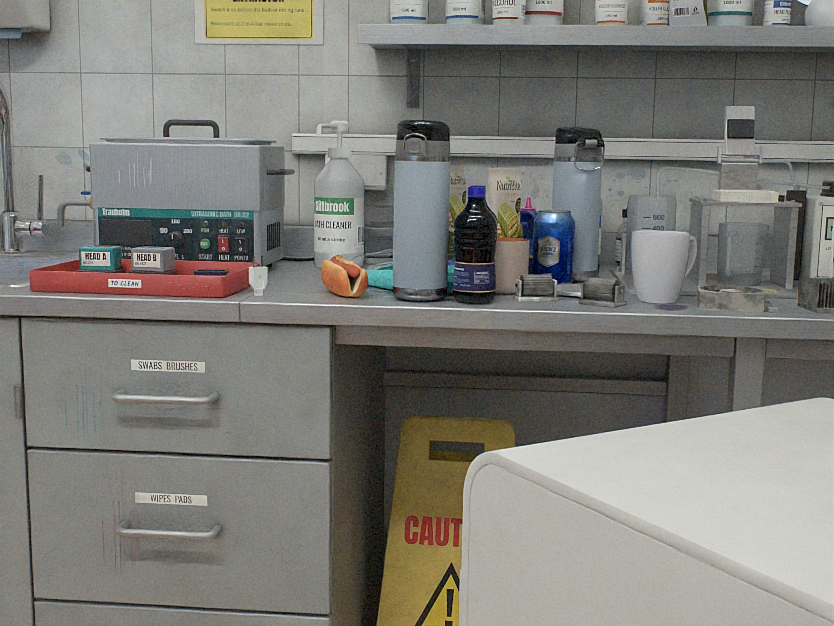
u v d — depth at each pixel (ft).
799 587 1.714
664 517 2.035
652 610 2.019
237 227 5.647
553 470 2.326
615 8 5.959
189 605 5.058
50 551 5.081
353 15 6.596
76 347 4.901
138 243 5.709
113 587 5.080
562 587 2.265
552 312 4.633
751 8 5.954
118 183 5.671
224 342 4.830
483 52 6.558
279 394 4.845
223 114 6.774
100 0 6.730
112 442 4.960
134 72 6.784
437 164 4.718
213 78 6.742
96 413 4.944
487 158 6.661
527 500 2.357
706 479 2.279
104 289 4.915
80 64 6.809
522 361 6.877
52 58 6.819
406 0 6.117
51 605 5.127
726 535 1.944
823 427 2.734
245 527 4.966
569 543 2.233
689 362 6.614
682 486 2.228
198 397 4.767
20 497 5.050
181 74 6.758
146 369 4.885
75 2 6.747
